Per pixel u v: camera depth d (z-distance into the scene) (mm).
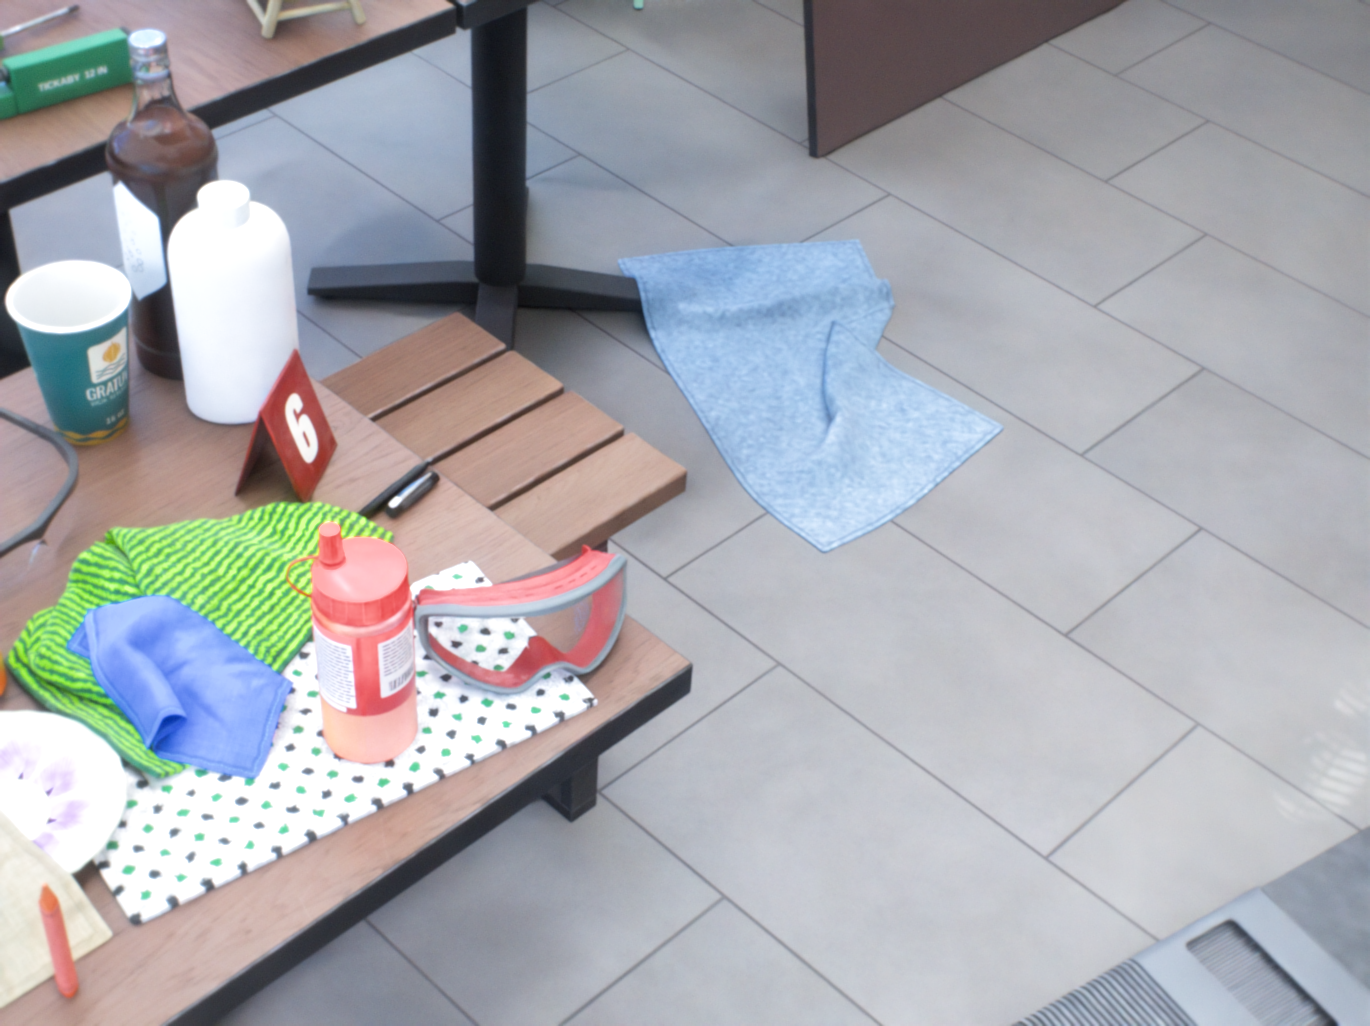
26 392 1663
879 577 2621
